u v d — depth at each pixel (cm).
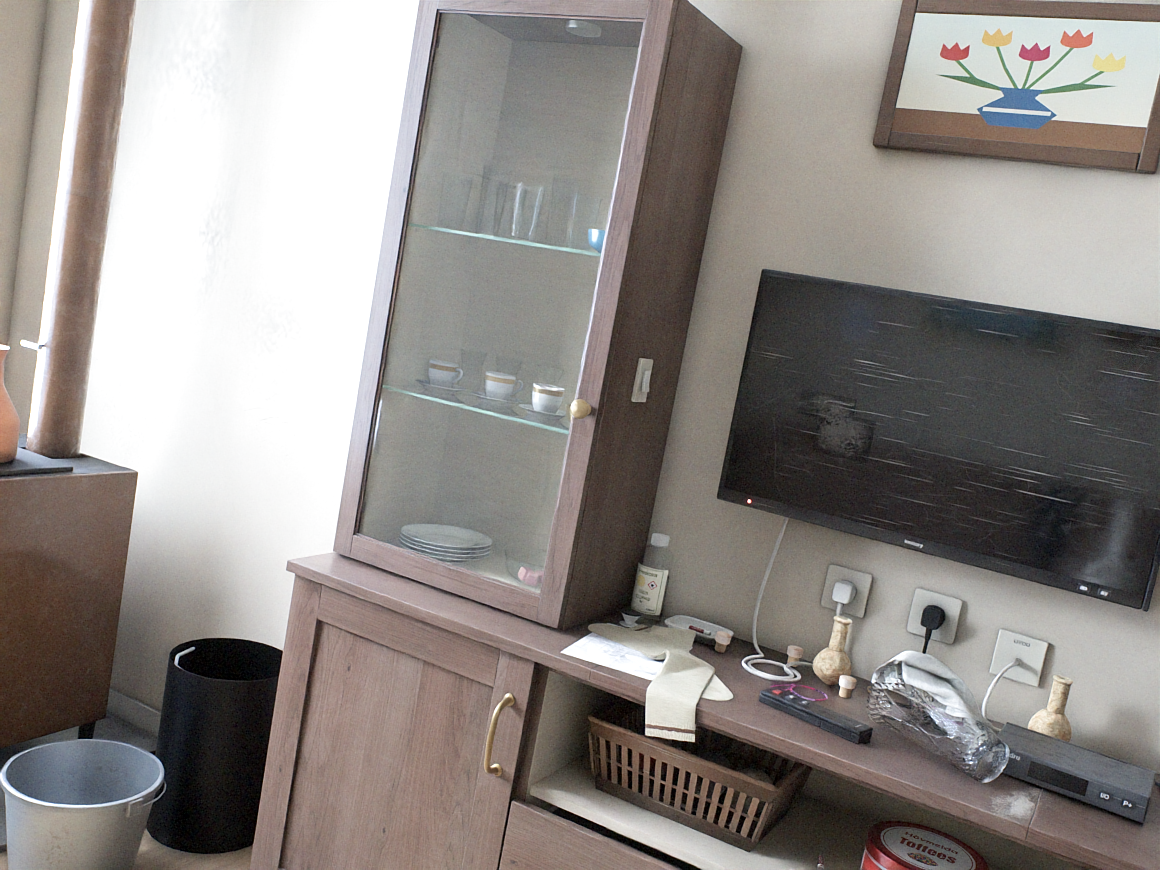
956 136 189.4
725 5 210.7
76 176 254.1
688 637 202.4
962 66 188.6
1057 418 175.5
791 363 195.9
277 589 268.7
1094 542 173.4
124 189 290.9
